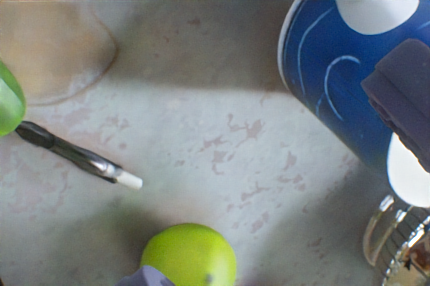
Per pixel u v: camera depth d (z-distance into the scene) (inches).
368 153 21.83
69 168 24.07
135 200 25.85
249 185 27.73
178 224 27.21
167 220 26.90
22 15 20.85
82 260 26.16
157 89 24.02
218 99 25.23
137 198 25.84
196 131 25.50
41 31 21.34
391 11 21.26
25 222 24.36
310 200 29.49
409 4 21.35
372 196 30.95
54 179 24.03
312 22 22.92
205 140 25.85
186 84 24.39
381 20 21.32
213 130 25.78
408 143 5.21
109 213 25.65
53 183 24.09
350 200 30.49
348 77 21.79
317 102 23.26
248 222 28.65
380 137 21.05
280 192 28.58
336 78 22.16
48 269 25.72
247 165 27.21
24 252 24.93
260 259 29.95
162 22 22.90
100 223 25.69
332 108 22.61
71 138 23.56
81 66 22.47
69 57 22.13
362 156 22.35
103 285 27.14
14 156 23.00
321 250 31.26
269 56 25.24
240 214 28.26
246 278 30.16
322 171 28.98
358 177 30.02
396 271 29.46
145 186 25.73
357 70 21.56
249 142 26.72
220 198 27.45
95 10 21.76
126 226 26.24
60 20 21.42
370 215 31.49
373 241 31.93
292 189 28.77
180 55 23.76
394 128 5.49
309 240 30.63
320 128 27.83
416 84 5.17
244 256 29.48
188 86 24.46
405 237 29.25
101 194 25.11
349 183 29.97
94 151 24.16
